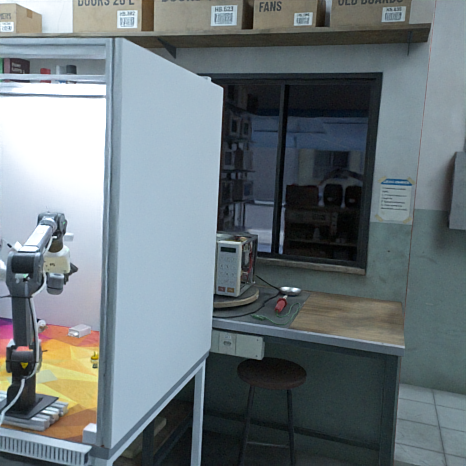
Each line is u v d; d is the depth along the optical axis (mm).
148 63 1411
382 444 2109
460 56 3647
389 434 2097
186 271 1814
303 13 2478
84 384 1771
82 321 2321
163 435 2731
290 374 2397
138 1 2716
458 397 3803
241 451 2384
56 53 1328
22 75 2095
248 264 2713
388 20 2377
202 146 1864
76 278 2309
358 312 2490
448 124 3708
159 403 1699
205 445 2974
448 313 3830
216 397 3097
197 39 2724
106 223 1336
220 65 2894
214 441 3020
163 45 2800
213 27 2610
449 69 3674
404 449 3061
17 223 2368
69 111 2237
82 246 2285
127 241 1377
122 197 1331
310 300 2659
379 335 2167
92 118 2210
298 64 2770
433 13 2563
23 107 2299
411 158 2652
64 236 1904
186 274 1816
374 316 2439
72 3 2827
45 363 1932
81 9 2815
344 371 2858
